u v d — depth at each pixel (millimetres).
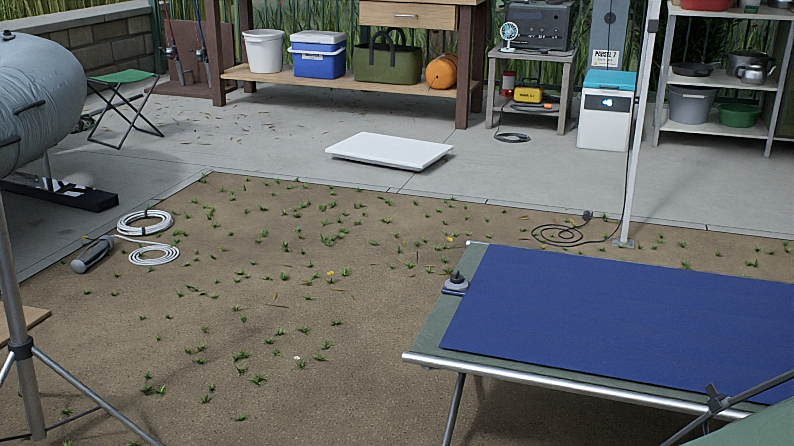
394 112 5316
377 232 3317
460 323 1736
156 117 5087
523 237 3289
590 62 4890
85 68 5582
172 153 4344
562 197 3763
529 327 1713
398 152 4184
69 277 2870
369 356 2389
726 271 3004
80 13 5645
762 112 4792
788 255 3156
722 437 692
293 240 3223
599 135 4501
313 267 2981
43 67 3161
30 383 1853
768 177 4100
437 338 1697
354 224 3398
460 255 3106
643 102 3008
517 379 1571
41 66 3159
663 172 4155
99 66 5731
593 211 3591
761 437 633
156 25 6250
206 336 2487
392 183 3921
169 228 3324
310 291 2792
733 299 1850
